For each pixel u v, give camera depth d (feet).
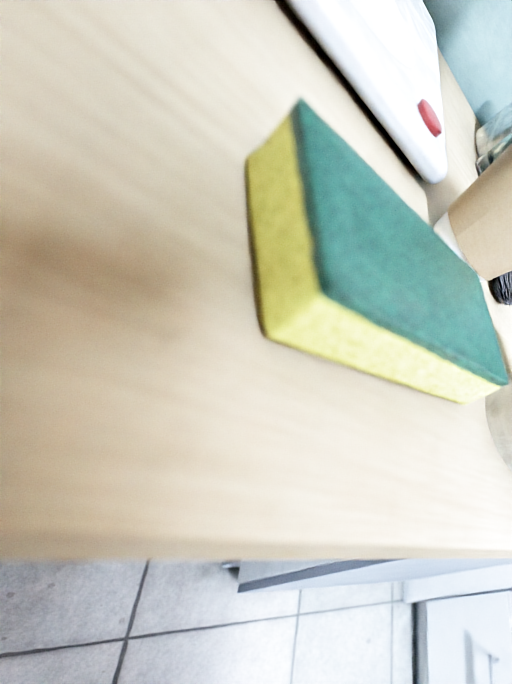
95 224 0.246
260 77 0.429
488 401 0.698
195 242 0.302
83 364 0.220
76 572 1.889
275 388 0.326
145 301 0.258
